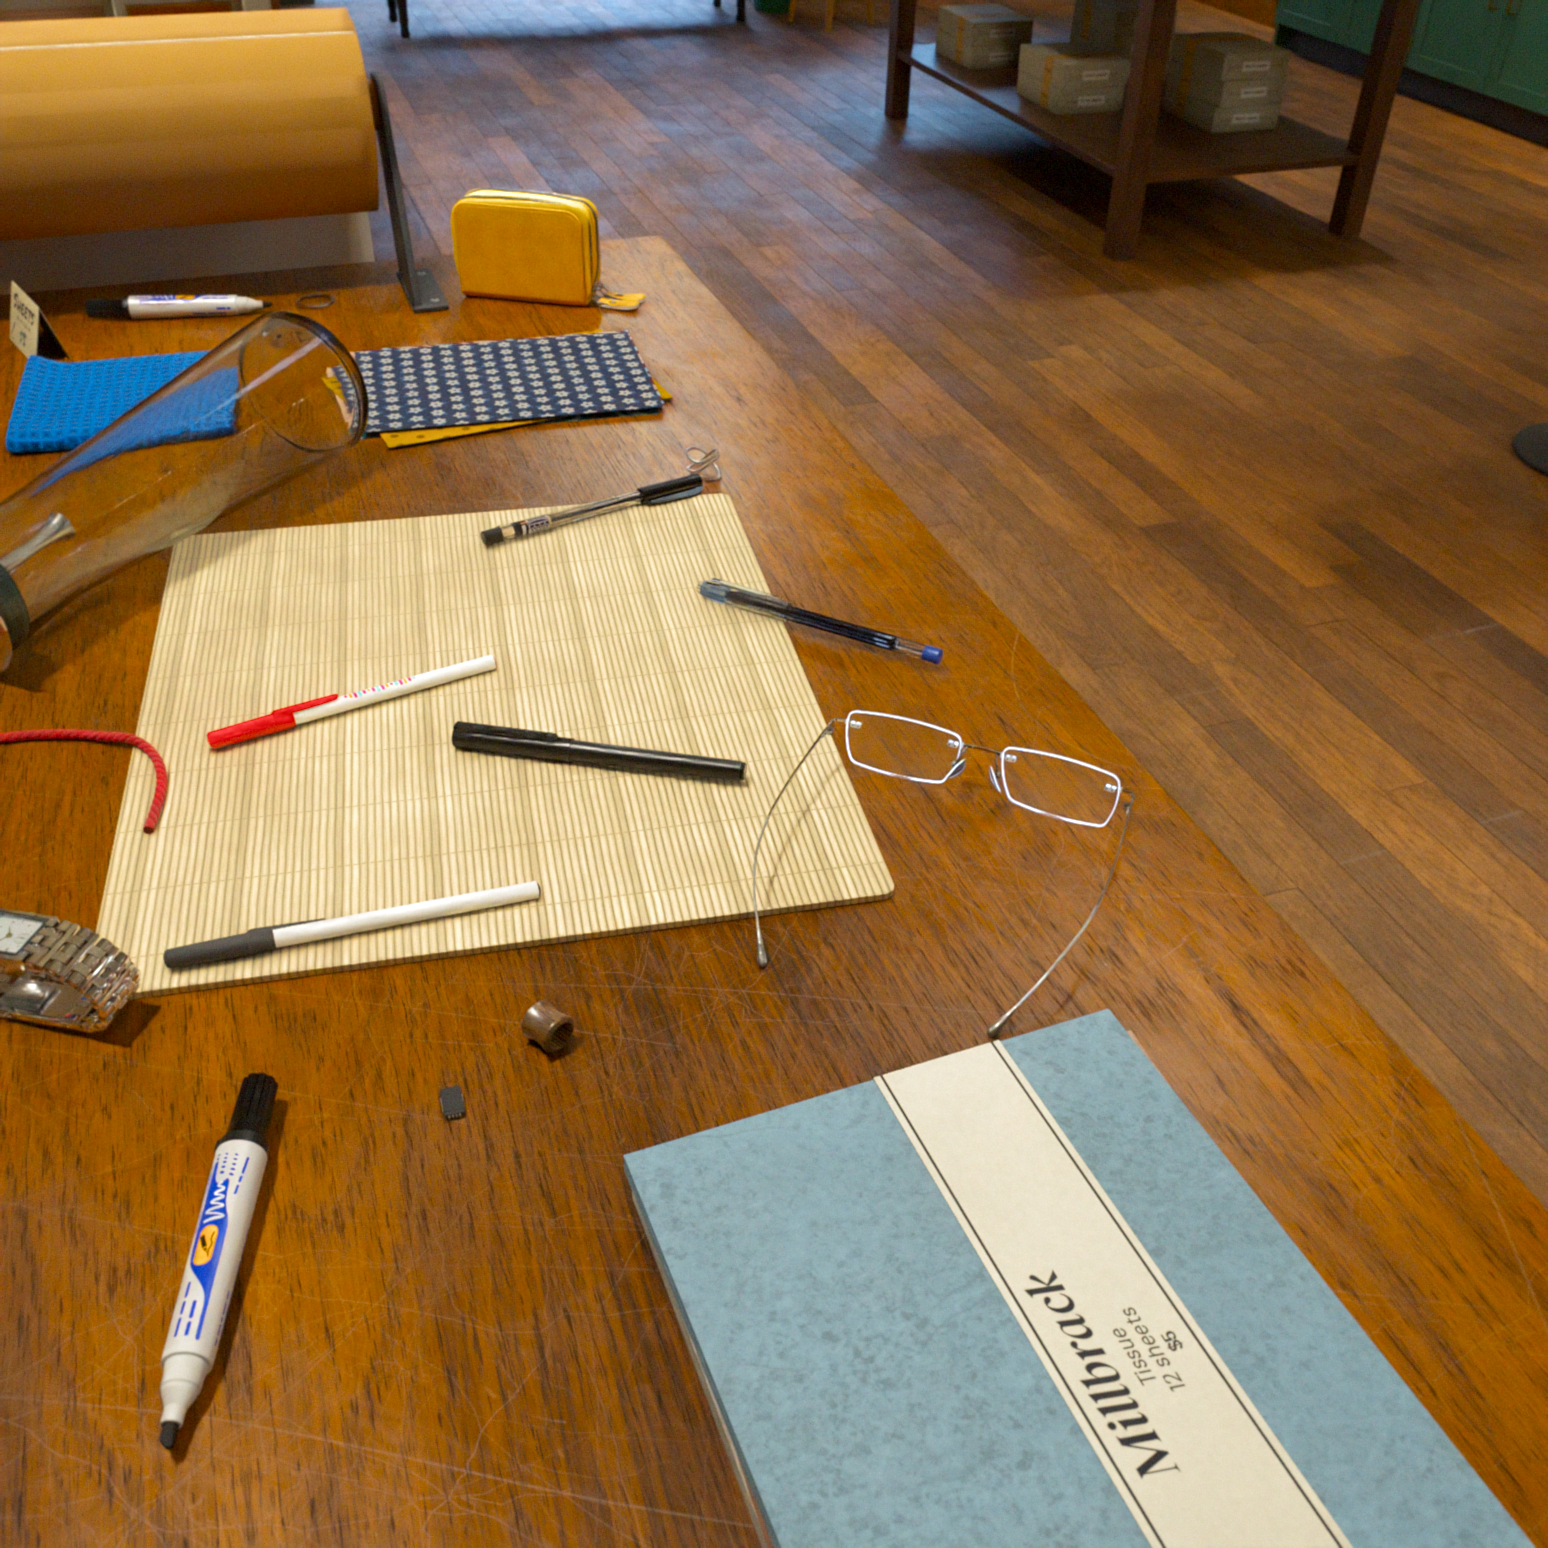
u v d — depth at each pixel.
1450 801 2.212
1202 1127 0.515
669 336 1.146
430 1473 0.437
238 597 0.820
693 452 0.985
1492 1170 0.533
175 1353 0.450
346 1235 0.501
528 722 0.732
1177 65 4.435
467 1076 0.557
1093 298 3.877
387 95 5.395
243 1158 0.506
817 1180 0.494
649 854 0.655
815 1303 0.457
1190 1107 0.553
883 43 6.257
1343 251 4.223
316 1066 0.560
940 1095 0.523
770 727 0.733
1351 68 5.980
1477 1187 0.527
